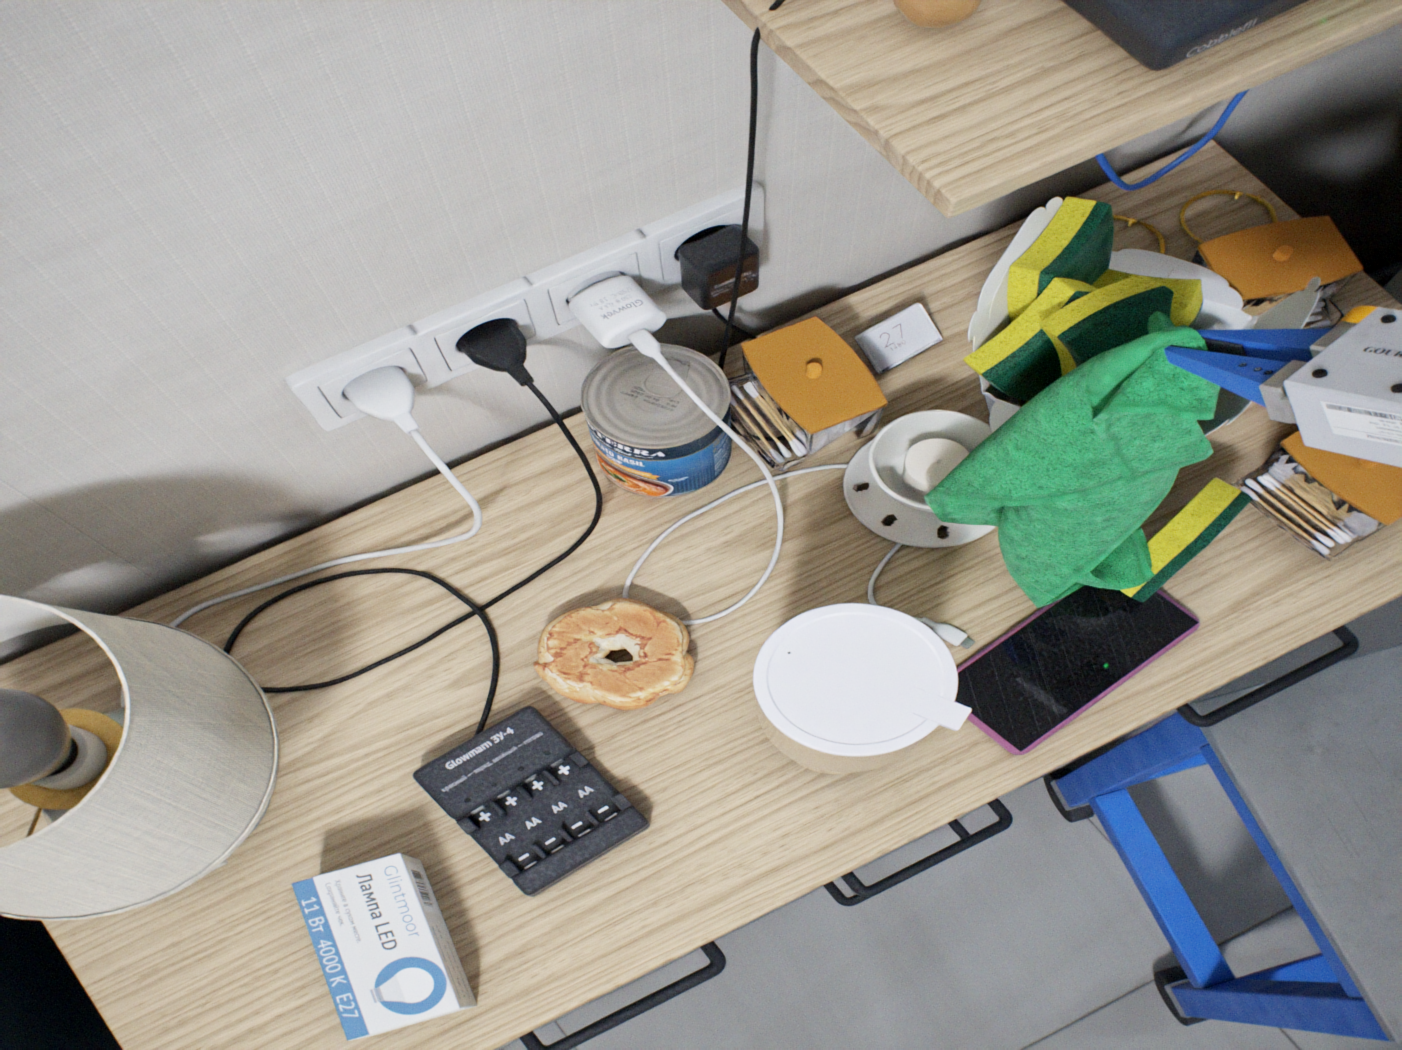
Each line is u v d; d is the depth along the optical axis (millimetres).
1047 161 675
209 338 817
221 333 818
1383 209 1699
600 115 794
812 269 1109
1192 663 1032
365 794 1008
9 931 1083
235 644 1049
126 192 674
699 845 992
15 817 1006
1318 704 1179
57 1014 1056
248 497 1021
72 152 635
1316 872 1131
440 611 1055
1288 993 1276
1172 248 1154
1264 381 717
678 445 981
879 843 990
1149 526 1070
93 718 853
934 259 1154
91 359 783
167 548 1036
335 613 1056
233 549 1089
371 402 923
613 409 992
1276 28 699
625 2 715
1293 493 1068
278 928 976
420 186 777
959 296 1142
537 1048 1017
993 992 1703
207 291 775
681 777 1009
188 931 977
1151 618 1034
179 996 962
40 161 631
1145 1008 1694
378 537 1077
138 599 1092
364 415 969
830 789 1004
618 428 986
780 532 1061
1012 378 961
